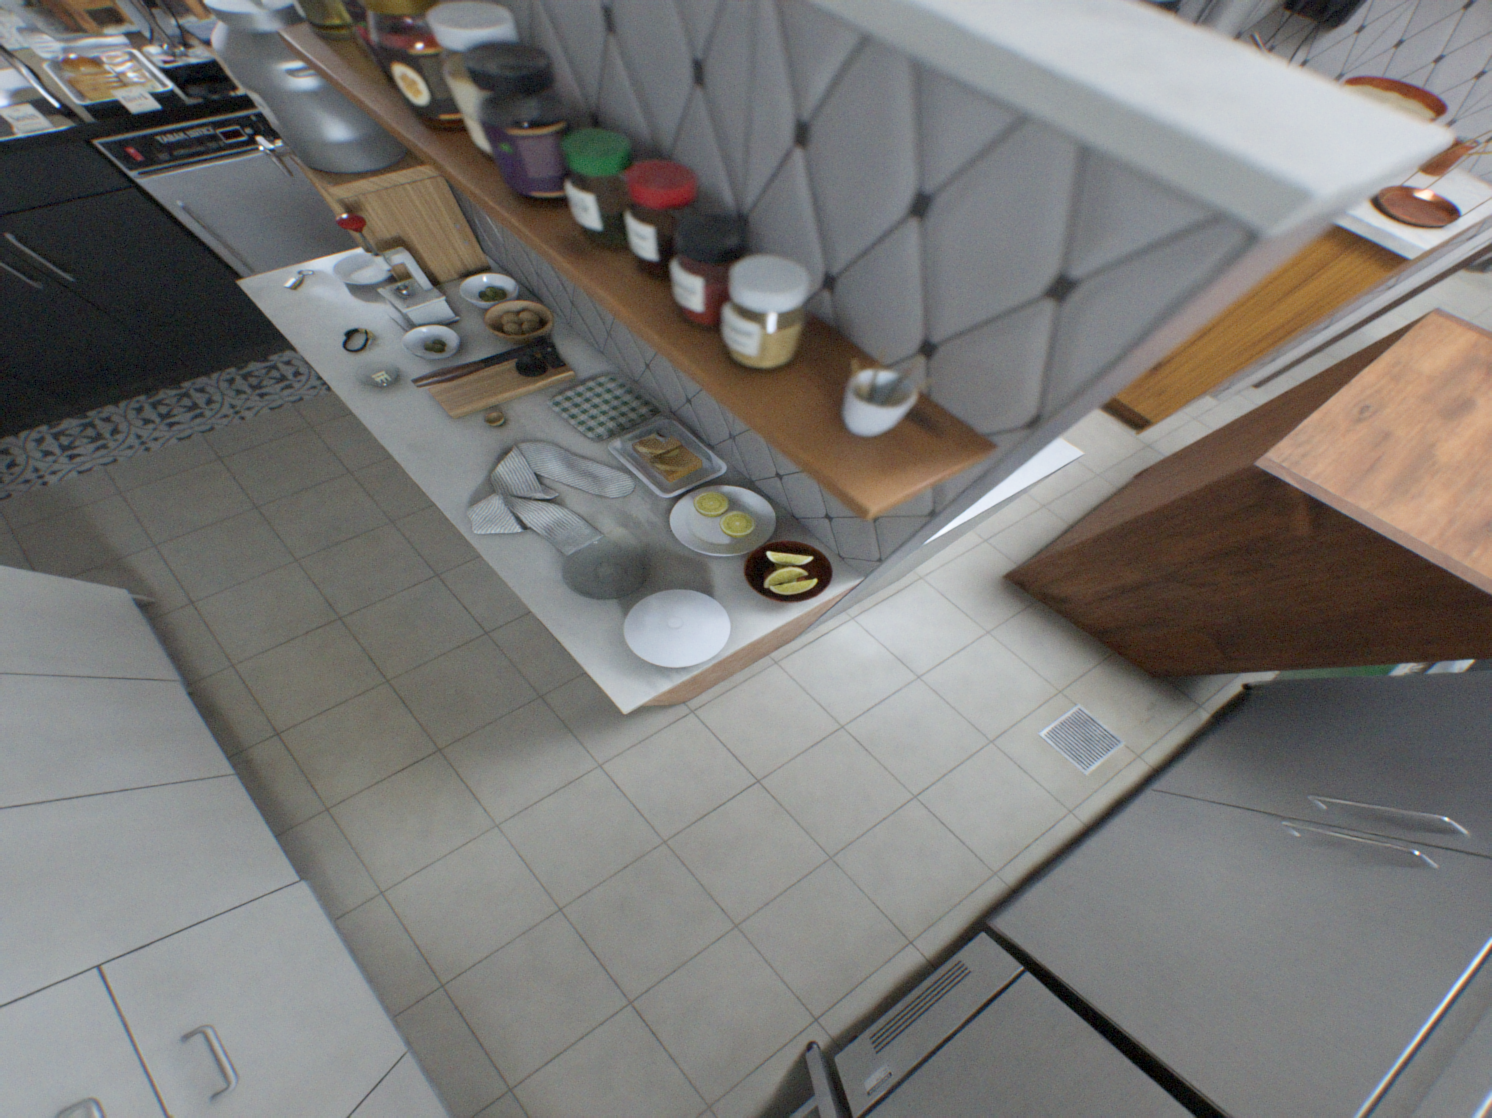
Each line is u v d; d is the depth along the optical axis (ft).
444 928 4.136
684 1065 3.874
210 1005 2.886
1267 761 4.023
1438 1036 2.034
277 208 5.093
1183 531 3.741
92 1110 2.193
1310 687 4.615
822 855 4.511
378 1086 3.248
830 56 0.926
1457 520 2.965
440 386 2.815
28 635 3.701
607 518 2.607
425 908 4.183
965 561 5.820
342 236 5.582
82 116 4.035
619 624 2.379
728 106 1.163
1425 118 3.929
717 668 2.812
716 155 1.294
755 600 2.469
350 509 5.637
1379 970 2.335
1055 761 4.962
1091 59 0.722
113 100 4.072
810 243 1.273
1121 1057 2.623
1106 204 0.785
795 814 4.634
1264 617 3.857
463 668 4.998
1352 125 0.687
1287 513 3.149
